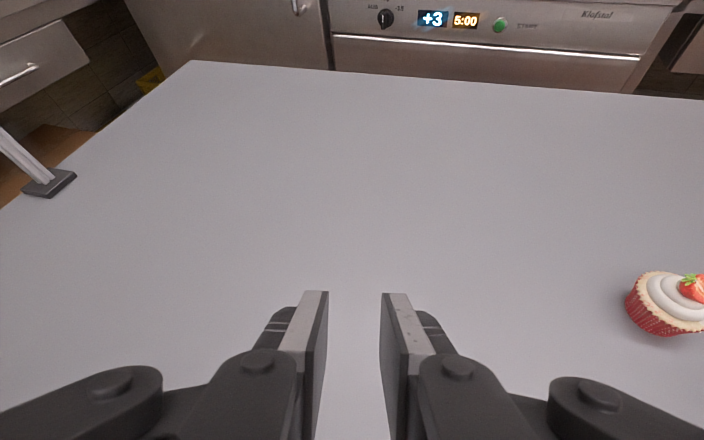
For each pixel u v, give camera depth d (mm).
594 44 727
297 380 55
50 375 360
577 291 388
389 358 72
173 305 406
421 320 82
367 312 386
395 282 409
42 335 390
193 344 373
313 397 59
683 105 613
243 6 915
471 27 778
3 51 855
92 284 432
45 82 953
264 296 407
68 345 380
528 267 412
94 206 527
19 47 883
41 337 389
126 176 571
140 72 1860
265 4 891
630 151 539
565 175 512
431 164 547
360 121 639
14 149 505
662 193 478
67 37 981
